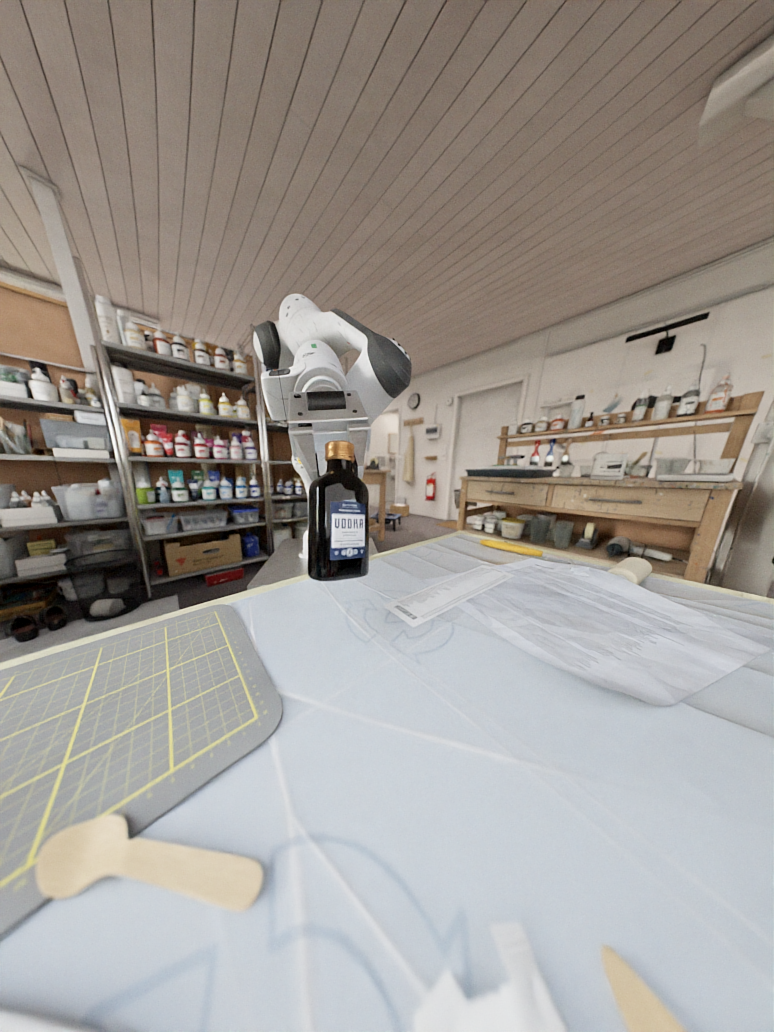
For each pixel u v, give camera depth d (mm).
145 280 2402
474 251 2013
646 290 2526
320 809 151
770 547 1258
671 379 2469
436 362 3998
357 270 2183
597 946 119
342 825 146
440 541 667
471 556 558
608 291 2527
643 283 2459
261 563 2406
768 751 197
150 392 1690
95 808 154
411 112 1297
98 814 151
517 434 1958
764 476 1246
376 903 124
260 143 1412
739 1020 111
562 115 1337
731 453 1345
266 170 1519
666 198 1747
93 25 1147
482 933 118
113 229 1939
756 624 344
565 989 110
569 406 3006
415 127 1344
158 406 1703
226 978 110
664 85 1291
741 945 124
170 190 1653
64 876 131
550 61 1189
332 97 1255
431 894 126
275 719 197
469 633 302
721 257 2253
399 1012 104
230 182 1585
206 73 1216
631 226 1902
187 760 173
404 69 1184
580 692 230
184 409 1709
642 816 156
